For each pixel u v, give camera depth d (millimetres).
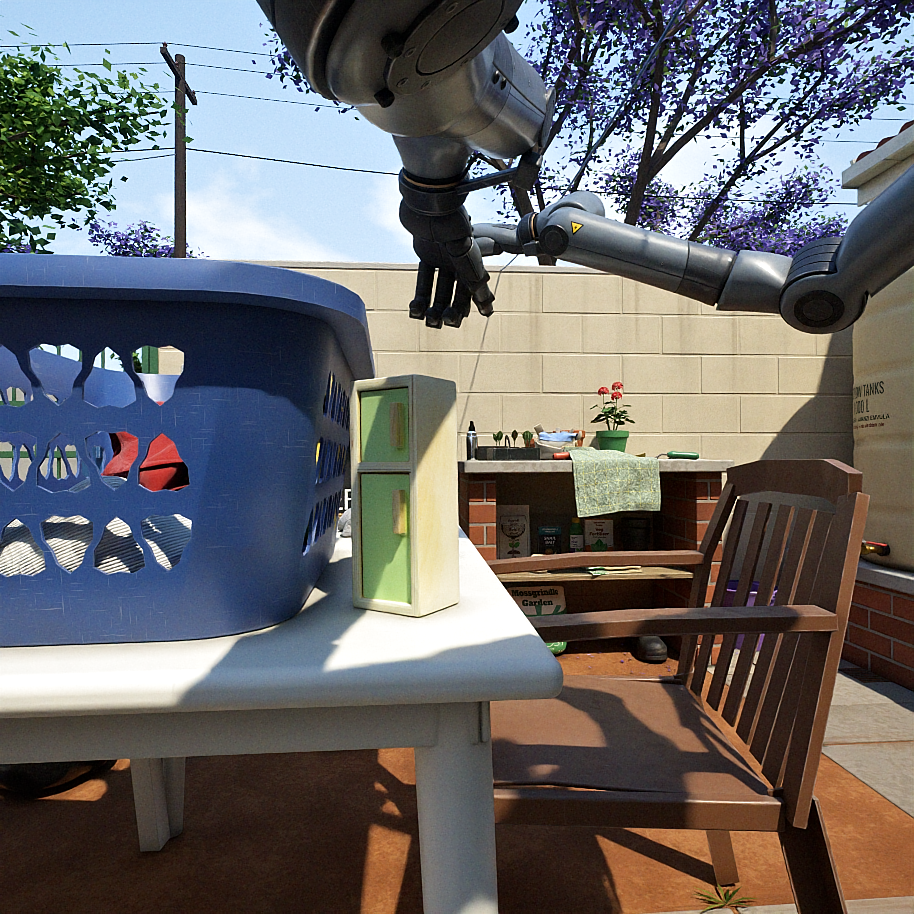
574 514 2985
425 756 454
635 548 2747
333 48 170
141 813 1333
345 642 456
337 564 796
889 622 2327
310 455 508
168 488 683
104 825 1441
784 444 3068
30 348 422
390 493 542
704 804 771
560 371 2979
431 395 543
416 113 270
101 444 852
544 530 2793
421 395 530
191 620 459
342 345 597
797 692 816
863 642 2462
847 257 674
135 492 441
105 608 449
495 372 2955
